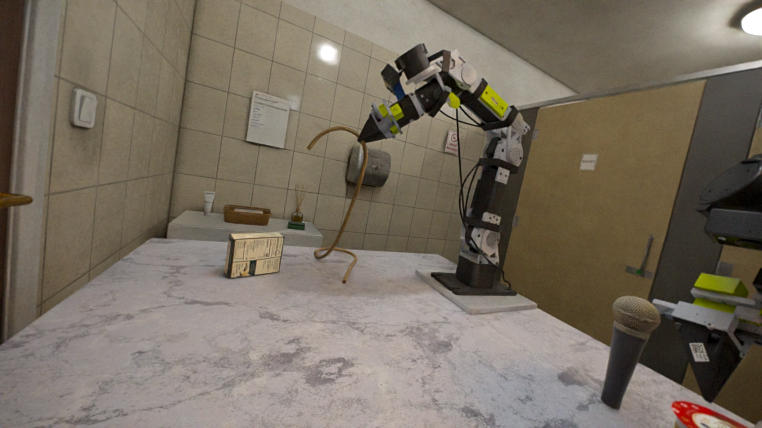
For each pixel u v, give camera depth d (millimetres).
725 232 238
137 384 269
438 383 355
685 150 1352
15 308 491
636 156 1531
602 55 2179
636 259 1473
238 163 1565
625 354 357
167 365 300
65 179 597
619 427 333
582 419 336
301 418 268
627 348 356
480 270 688
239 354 340
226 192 1561
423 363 391
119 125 800
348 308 514
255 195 1634
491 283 709
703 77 1324
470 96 619
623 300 367
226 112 1499
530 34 2098
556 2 1724
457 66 571
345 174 1874
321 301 521
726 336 240
